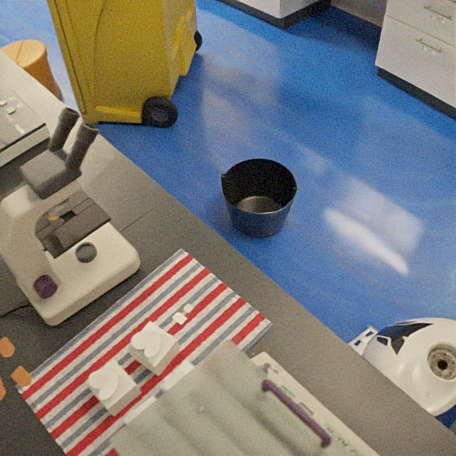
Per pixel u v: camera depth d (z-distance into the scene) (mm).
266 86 2820
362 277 1987
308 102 2713
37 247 853
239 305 986
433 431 805
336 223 2167
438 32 2285
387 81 2828
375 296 1928
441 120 2593
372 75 2869
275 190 2211
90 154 1288
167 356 886
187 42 2600
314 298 1937
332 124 2588
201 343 937
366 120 2602
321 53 3033
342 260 2044
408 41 2466
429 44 2374
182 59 2542
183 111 2703
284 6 3075
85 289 964
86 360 922
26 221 796
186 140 2549
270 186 2214
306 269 2024
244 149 2488
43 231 886
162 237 1104
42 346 945
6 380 899
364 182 2316
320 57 3003
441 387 1320
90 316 985
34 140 1301
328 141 2504
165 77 2369
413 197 2246
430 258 2028
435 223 2144
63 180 790
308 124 2593
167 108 2488
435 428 808
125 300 1003
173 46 2443
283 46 3096
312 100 2723
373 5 3117
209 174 2387
